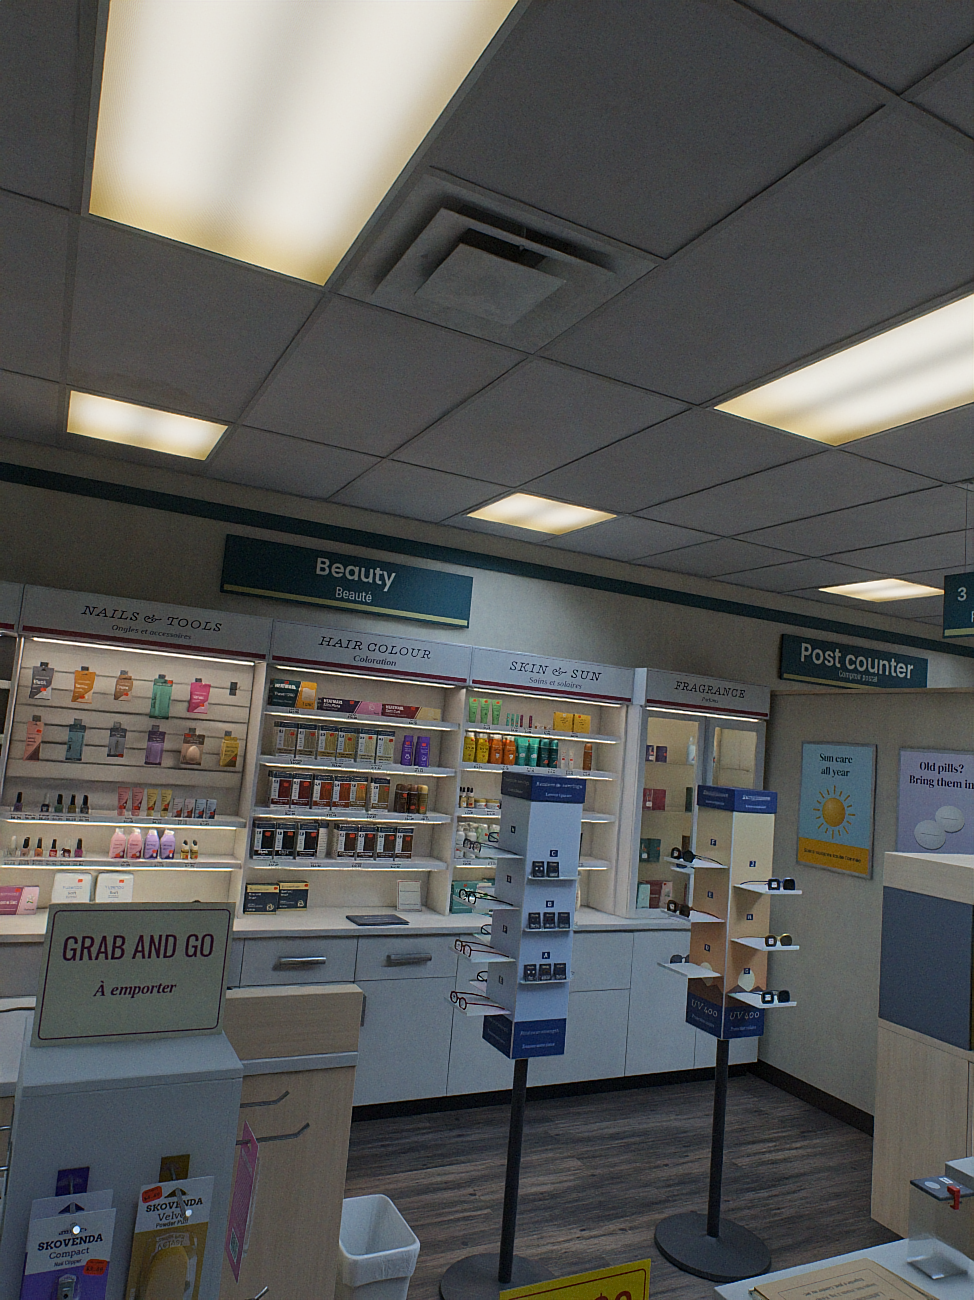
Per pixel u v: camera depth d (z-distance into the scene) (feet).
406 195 6.055
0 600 11.449
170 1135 2.957
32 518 12.559
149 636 12.242
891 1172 10.614
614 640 16.941
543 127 5.299
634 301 7.250
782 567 16.504
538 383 9.056
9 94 5.412
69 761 12.509
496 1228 10.424
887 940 11.058
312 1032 7.260
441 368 8.895
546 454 11.246
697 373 8.503
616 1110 14.160
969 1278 5.752
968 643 21.663
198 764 12.990
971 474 10.629
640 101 5.021
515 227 7.222
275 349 8.791
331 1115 7.271
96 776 12.615
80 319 8.490
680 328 7.640
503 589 15.918
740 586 18.454
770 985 16.221
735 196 5.791
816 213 5.898
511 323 7.621
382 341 8.397
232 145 5.690
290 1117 7.121
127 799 12.288
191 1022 3.324
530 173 5.736
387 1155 11.991
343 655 13.479
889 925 11.060
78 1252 2.627
